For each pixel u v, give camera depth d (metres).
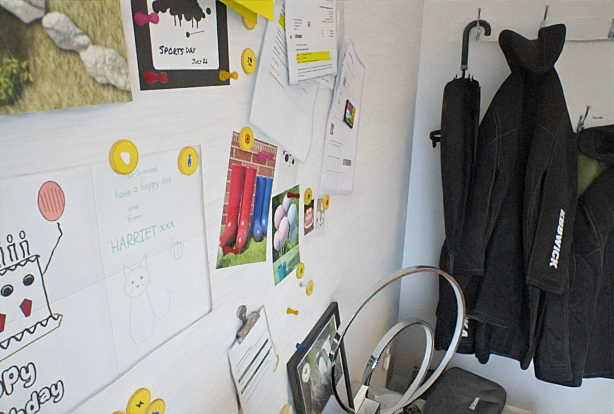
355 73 0.937
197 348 0.534
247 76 0.553
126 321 0.413
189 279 0.495
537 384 1.833
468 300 1.501
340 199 0.974
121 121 0.378
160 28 0.404
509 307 1.416
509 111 1.390
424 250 1.853
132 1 0.370
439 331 1.610
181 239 0.475
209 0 0.463
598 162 1.406
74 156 0.340
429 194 1.768
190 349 0.521
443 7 1.533
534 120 1.396
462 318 1.082
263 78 0.578
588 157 1.415
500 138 1.388
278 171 0.671
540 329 1.416
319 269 0.909
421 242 1.847
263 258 0.655
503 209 1.408
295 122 0.701
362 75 0.993
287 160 0.695
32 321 0.326
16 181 0.300
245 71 0.542
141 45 0.386
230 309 0.595
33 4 0.277
